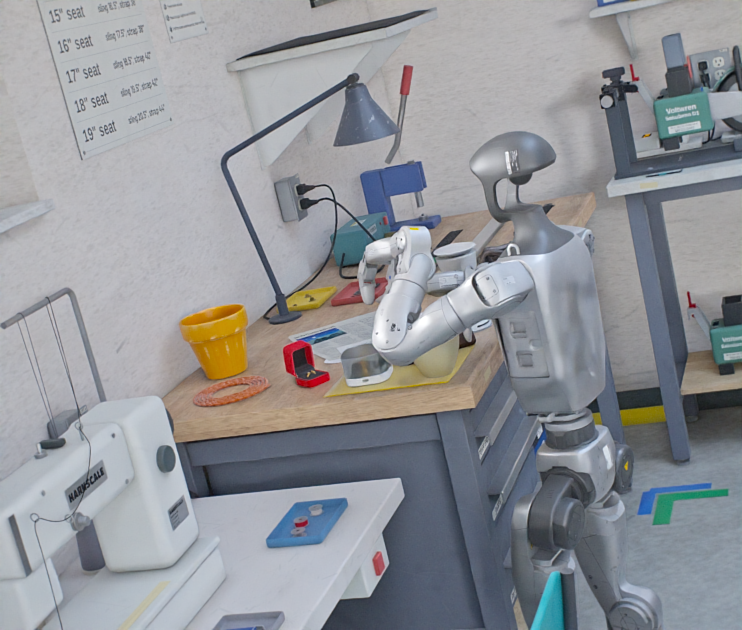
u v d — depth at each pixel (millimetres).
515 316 2254
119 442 1968
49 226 2471
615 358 4533
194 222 3024
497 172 2229
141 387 2703
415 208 4575
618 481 2459
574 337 2268
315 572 2098
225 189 3200
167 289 2862
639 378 4530
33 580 1734
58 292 2327
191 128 3075
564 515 2271
